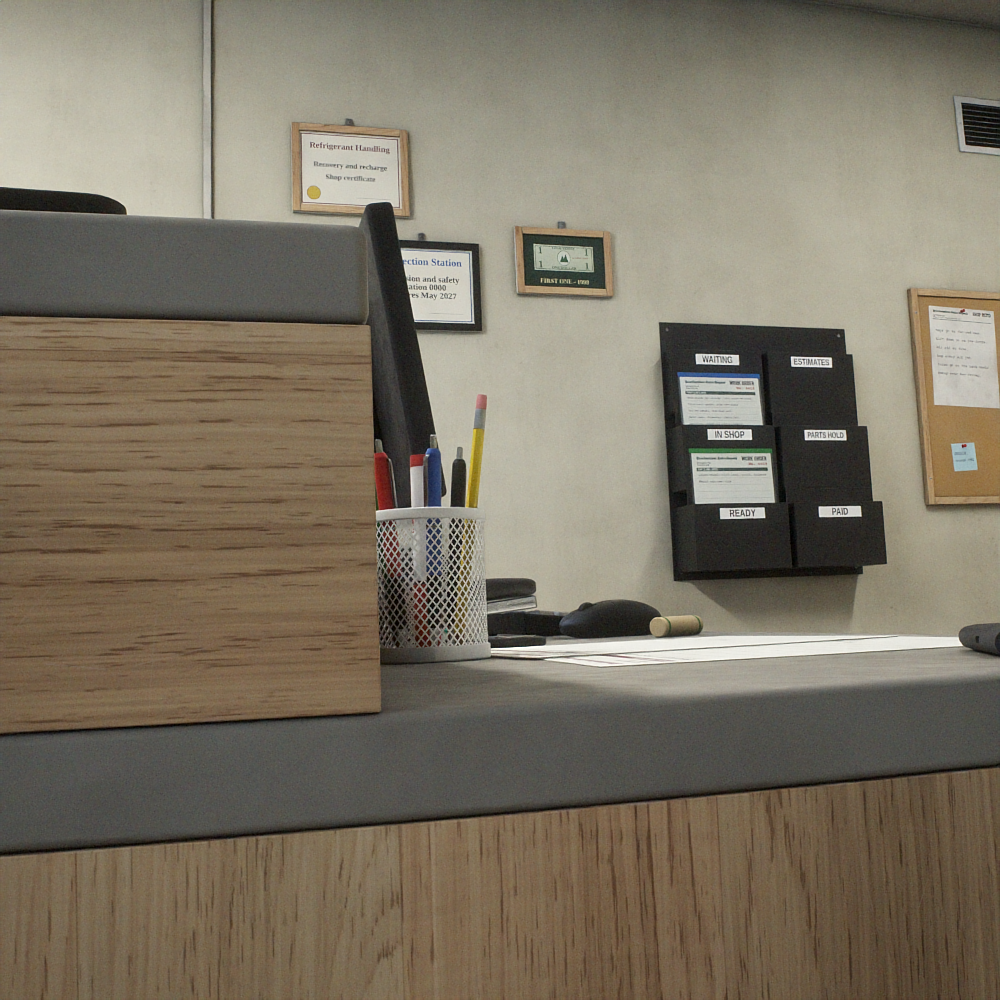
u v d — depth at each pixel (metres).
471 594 0.686
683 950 0.351
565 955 0.341
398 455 1.101
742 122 2.858
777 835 0.364
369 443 0.344
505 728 0.345
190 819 0.318
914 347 2.902
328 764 0.330
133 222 0.333
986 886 0.383
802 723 0.372
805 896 0.365
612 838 0.350
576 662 0.586
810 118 2.914
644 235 2.745
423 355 2.560
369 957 0.326
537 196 2.682
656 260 2.745
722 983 0.354
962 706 0.389
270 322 0.341
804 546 2.621
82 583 0.317
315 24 2.585
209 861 0.318
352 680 0.334
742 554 2.576
